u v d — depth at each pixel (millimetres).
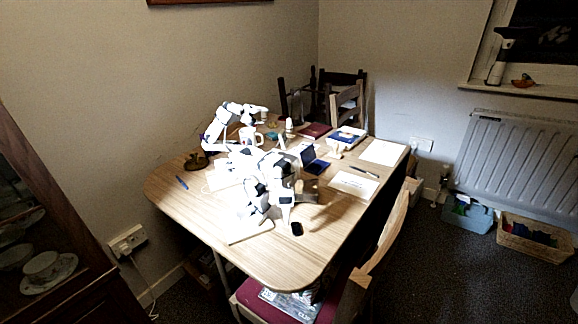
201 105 1275
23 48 744
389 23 1579
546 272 1390
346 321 525
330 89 1431
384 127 1913
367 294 610
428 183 1903
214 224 809
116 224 1109
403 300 1304
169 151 1209
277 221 804
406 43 1573
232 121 1341
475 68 1521
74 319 749
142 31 974
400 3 1497
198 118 1283
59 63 815
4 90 738
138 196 1151
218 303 1345
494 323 1189
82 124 909
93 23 853
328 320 800
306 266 659
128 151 1061
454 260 1485
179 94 1166
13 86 750
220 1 1176
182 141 1248
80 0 811
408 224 1743
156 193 968
